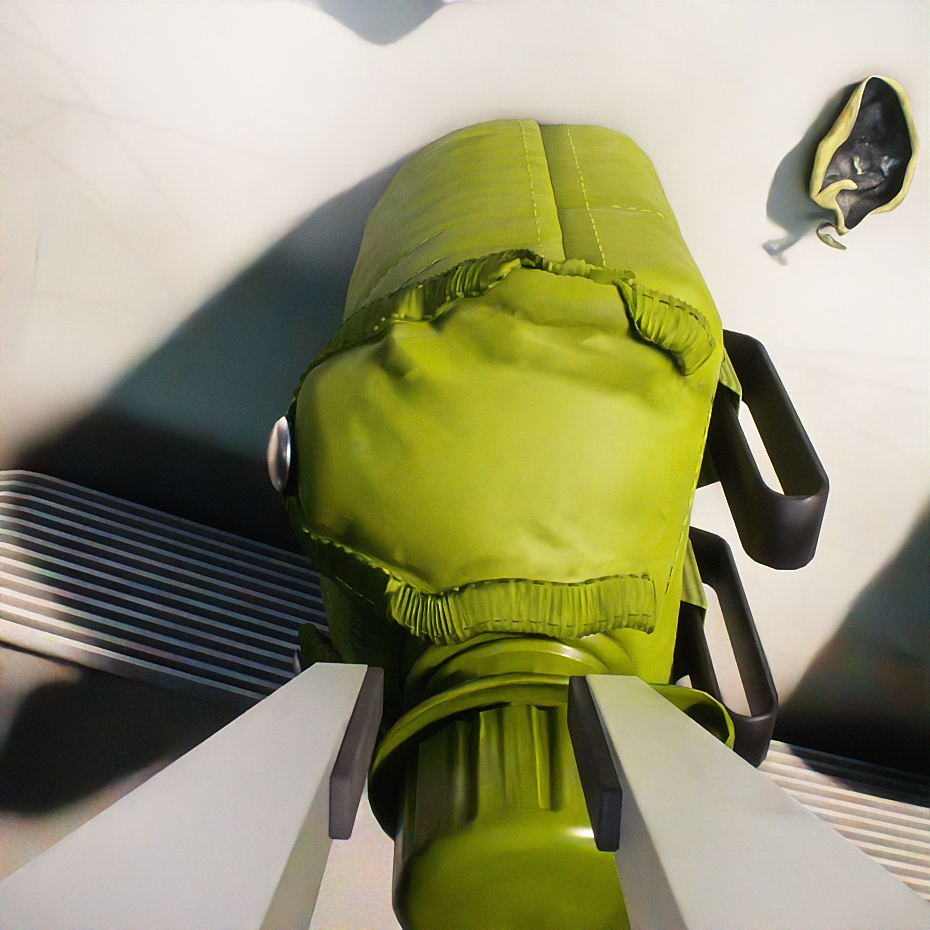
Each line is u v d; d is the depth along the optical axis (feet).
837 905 0.215
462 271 0.584
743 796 0.277
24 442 1.197
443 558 0.575
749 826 0.256
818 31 0.936
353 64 0.957
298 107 0.980
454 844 0.477
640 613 0.581
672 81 0.963
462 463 0.570
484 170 0.766
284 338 1.119
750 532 0.618
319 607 1.186
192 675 1.032
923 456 1.200
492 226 0.672
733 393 0.679
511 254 0.572
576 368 0.565
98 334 1.117
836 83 0.962
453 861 0.477
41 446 1.200
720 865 0.233
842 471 1.212
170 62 0.956
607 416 0.572
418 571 0.585
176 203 1.034
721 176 1.015
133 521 1.171
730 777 0.291
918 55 0.946
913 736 1.474
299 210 1.038
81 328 1.113
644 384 0.572
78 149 1.003
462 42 0.945
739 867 0.232
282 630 1.127
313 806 0.267
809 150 0.999
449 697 0.524
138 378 1.148
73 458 1.209
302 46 0.948
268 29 0.939
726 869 0.231
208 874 0.219
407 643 0.631
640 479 0.581
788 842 0.247
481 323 0.570
